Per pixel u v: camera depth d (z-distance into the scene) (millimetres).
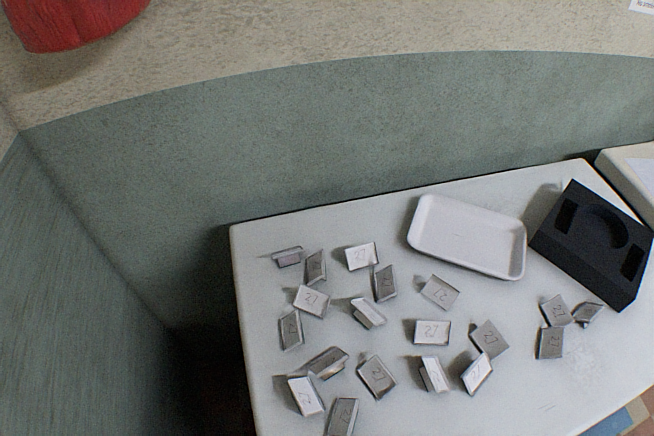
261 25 487
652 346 457
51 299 514
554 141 851
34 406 395
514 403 432
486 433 410
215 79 535
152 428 761
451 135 753
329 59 558
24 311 435
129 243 757
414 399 450
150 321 953
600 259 522
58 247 568
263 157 680
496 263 584
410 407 443
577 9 555
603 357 459
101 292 704
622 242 570
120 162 597
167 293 937
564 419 408
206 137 612
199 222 766
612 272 503
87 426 509
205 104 563
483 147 806
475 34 571
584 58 654
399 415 437
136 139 573
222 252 863
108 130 543
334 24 512
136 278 856
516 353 481
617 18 580
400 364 484
